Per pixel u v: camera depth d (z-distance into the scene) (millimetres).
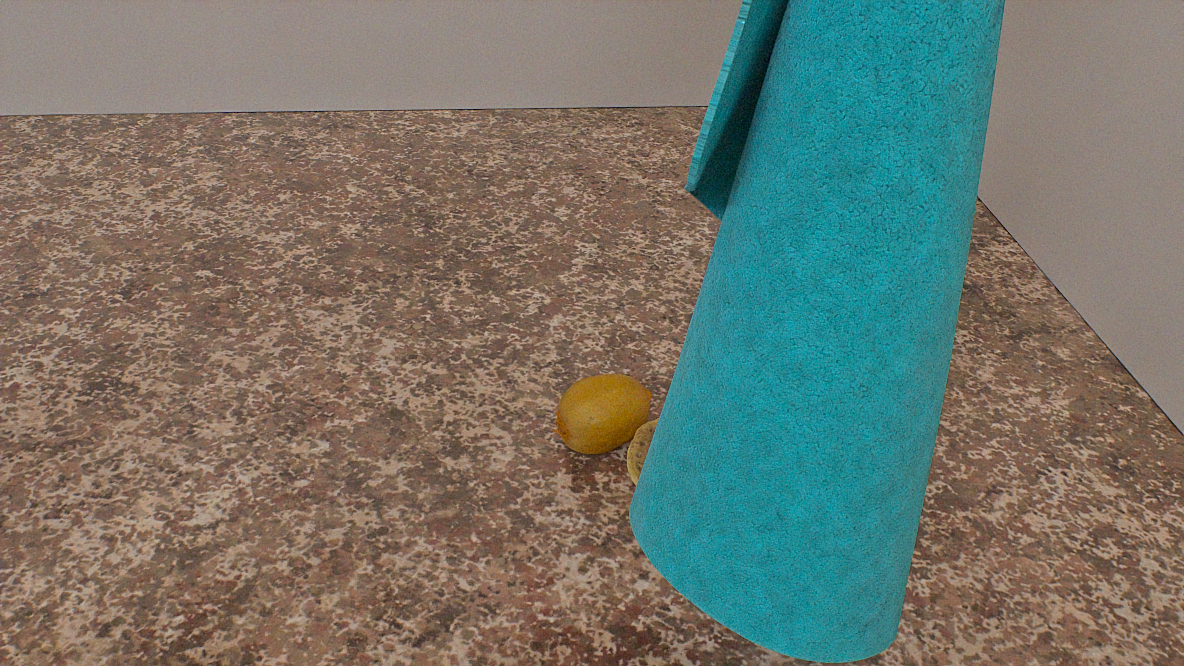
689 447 352
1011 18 799
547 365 652
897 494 333
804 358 311
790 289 306
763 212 308
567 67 921
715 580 350
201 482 555
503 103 934
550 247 760
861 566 338
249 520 536
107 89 868
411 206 793
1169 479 604
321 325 670
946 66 270
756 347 320
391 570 516
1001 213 827
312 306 685
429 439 592
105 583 499
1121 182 682
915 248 292
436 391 626
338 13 858
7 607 485
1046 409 648
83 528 525
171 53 858
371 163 843
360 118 905
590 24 899
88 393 605
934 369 321
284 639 481
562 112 939
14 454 563
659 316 700
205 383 618
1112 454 618
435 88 914
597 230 783
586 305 705
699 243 777
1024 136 790
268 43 865
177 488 551
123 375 619
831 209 291
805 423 317
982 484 591
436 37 885
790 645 344
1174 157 632
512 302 703
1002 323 719
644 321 695
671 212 811
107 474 555
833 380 310
